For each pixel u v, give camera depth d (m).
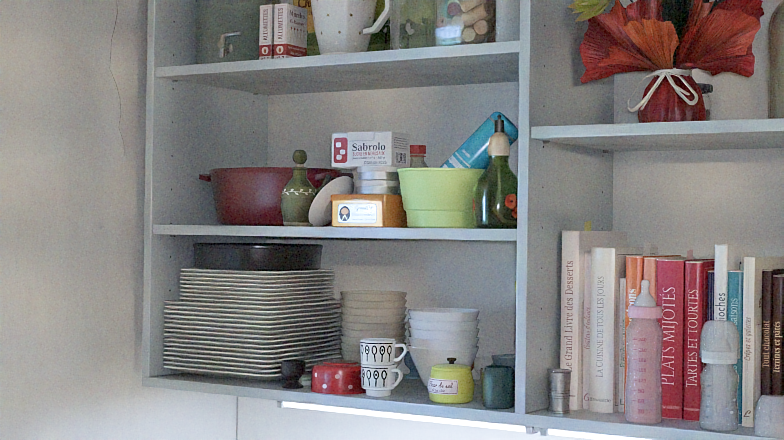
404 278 2.467
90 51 2.310
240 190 2.314
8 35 2.145
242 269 2.274
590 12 1.970
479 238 1.982
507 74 2.232
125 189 2.391
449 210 2.057
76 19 2.280
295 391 2.163
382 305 2.249
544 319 1.991
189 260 2.430
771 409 1.855
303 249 2.312
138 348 2.425
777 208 2.091
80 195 2.291
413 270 2.456
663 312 1.909
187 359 2.313
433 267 2.433
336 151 2.169
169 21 2.376
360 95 2.527
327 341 2.385
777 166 2.092
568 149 2.067
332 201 2.164
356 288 2.525
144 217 2.345
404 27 2.284
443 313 2.162
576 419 1.887
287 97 2.622
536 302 1.964
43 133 2.214
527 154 1.936
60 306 2.251
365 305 2.248
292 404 2.223
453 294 2.409
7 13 2.143
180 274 2.407
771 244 2.095
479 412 1.972
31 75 2.190
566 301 1.997
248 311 2.242
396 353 2.261
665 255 2.026
